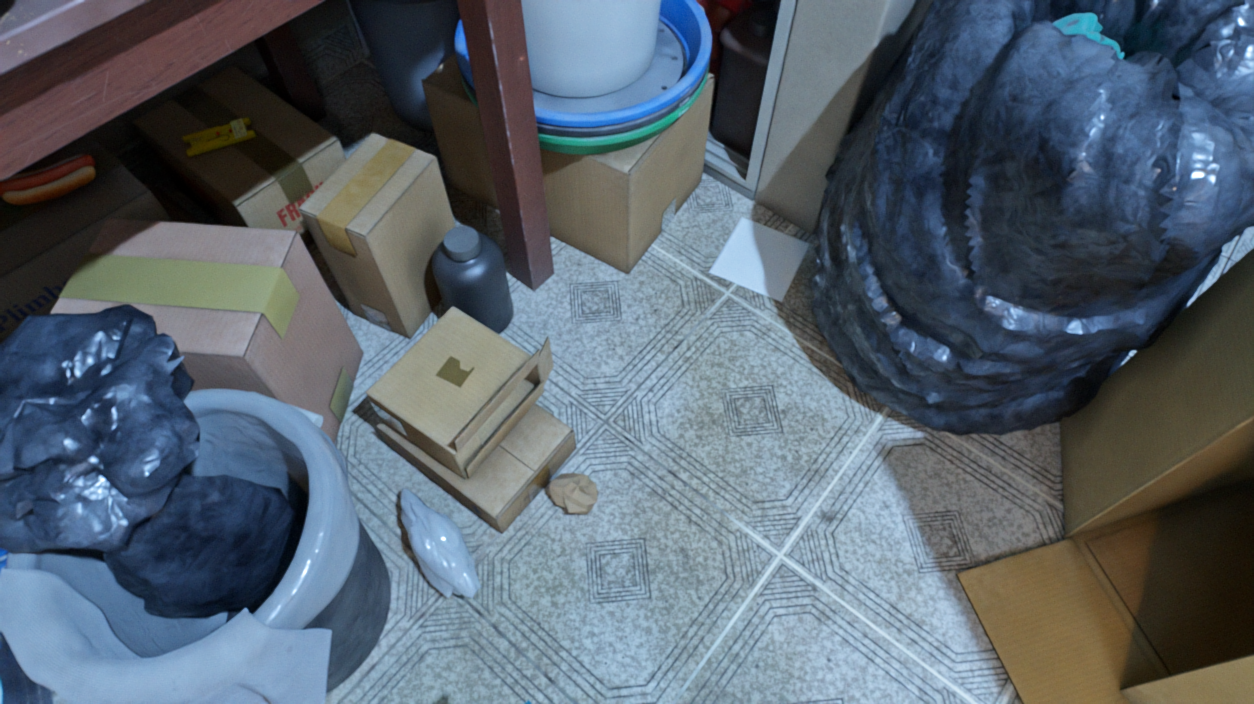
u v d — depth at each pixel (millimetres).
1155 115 655
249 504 819
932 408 1113
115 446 686
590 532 1082
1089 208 703
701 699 966
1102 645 1001
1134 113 667
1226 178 649
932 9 886
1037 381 1001
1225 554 1067
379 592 960
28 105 554
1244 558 1064
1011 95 750
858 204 995
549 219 1336
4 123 549
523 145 1047
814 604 1032
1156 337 949
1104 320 867
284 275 954
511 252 1258
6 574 696
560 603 1028
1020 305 872
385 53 1364
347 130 1522
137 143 1363
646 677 979
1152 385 949
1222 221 666
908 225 909
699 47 1159
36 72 547
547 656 992
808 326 1280
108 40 572
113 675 649
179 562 774
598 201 1216
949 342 962
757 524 1092
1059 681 975
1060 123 700
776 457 1149
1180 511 1100
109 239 969
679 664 988
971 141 812
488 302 1172
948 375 994
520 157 1057
